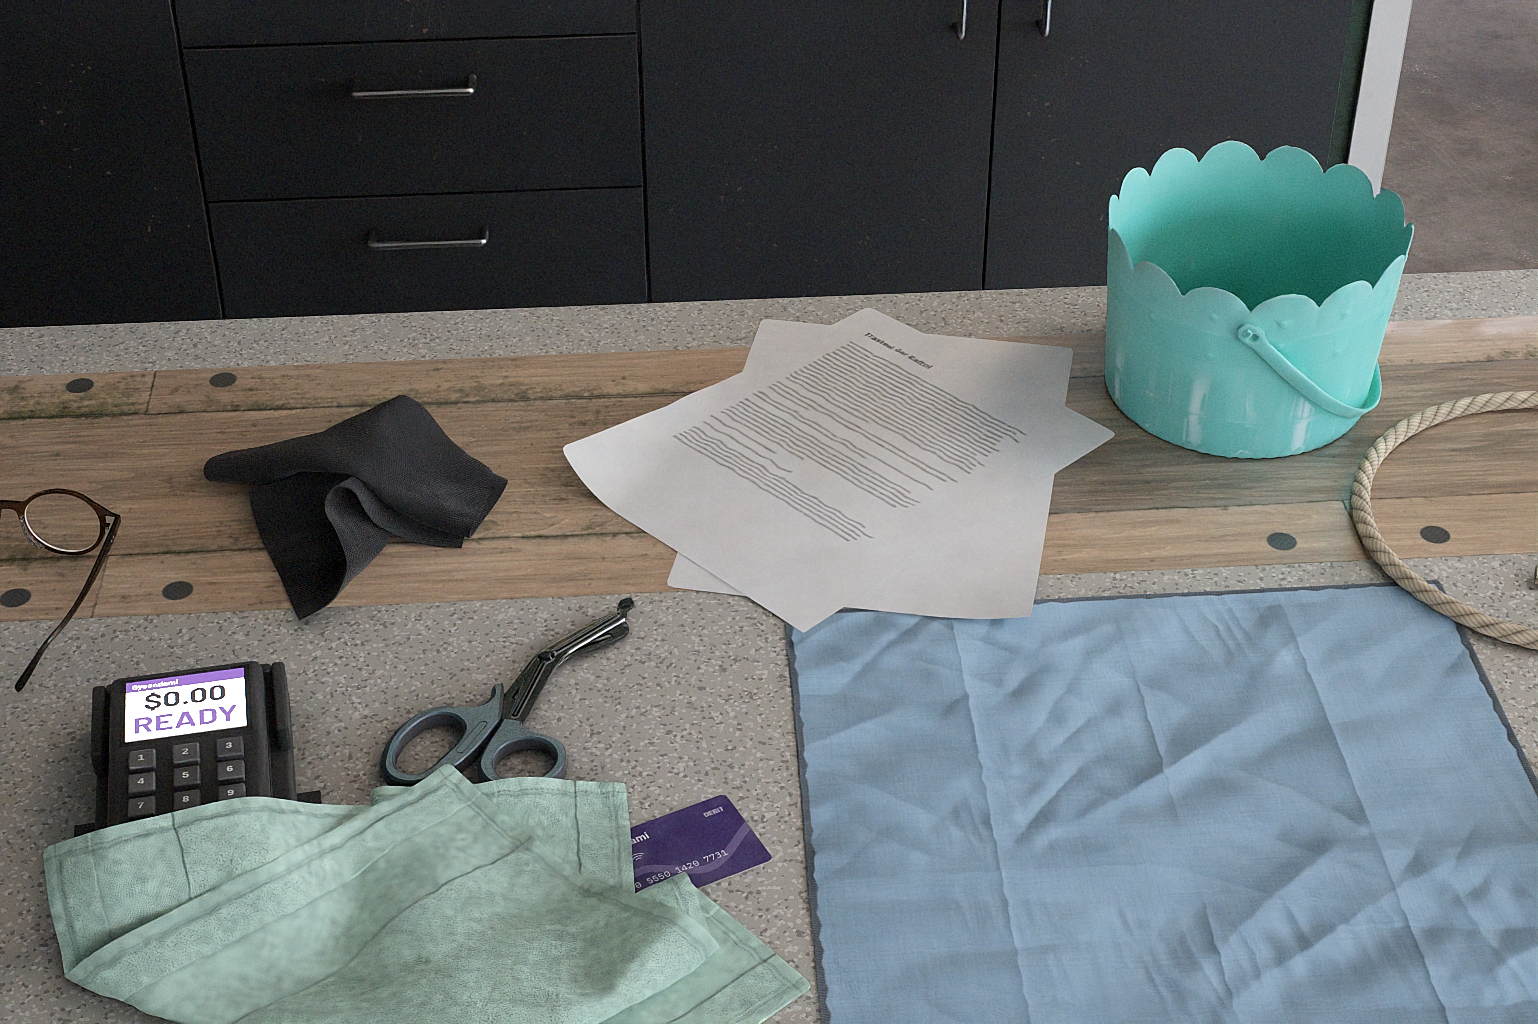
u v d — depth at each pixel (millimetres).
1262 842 1177
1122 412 1489
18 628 1319
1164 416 1450
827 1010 1090
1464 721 1251
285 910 1114
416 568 1361
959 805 1200
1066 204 2745
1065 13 2600
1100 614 1324
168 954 1094
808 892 1152
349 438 1392
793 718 1255
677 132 2655
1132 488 1422
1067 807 1198
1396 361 1535
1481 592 1341
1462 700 1264
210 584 1349
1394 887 1152
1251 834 1182
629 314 1587
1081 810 1197
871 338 1558
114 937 1105
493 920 1126
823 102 2645
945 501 1410
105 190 2649
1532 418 1482
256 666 1228
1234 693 1269
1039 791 1208
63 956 1109
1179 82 2661
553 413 1490
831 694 1270
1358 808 1197
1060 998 1095
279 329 1573
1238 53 2644
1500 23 4170
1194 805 1199
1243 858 1167
